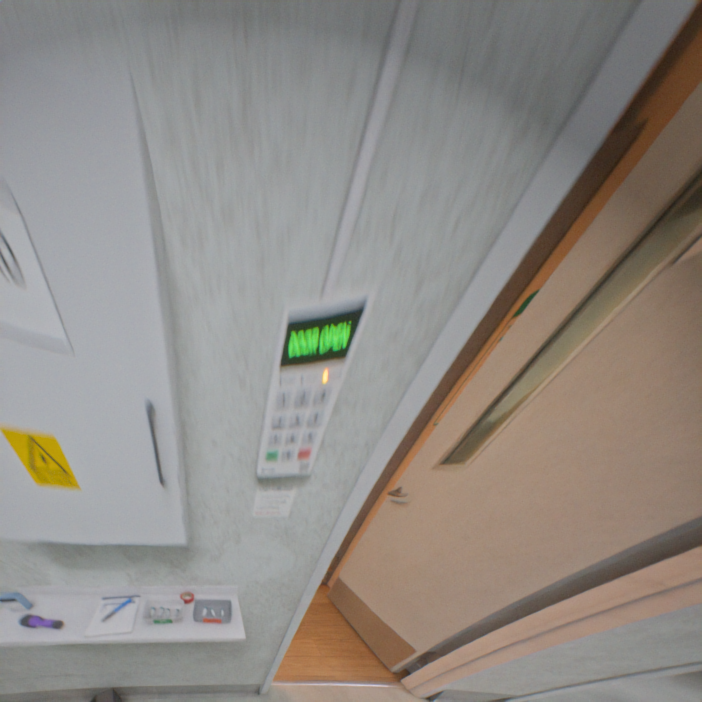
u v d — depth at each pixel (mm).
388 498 1563
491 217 348
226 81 297
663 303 921
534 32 309
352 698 1351
